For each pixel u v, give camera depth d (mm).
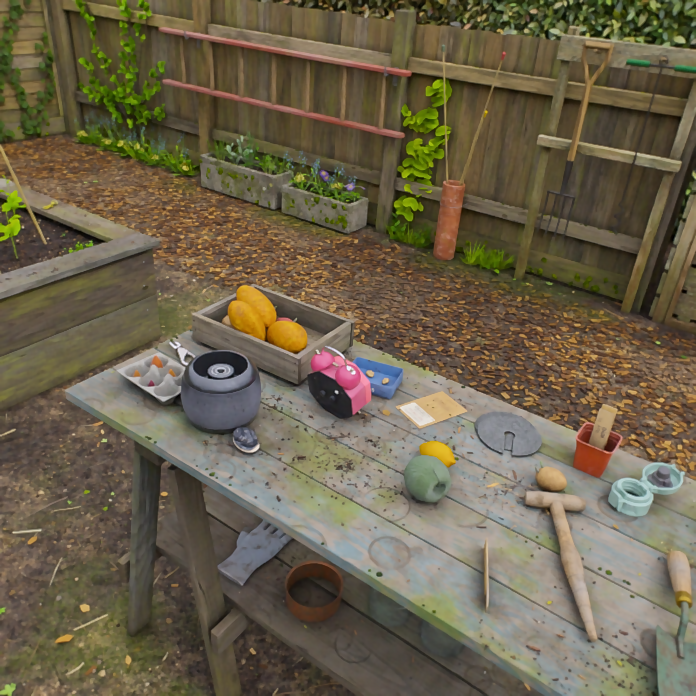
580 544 1067
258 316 1435
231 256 3902
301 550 1632
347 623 1465
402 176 4154
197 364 1254
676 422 2762
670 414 2797
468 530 1076
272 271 3779
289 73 4460
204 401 1189
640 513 1129
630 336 3385
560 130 3581
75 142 5770
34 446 2351
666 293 3451
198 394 1189
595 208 3629
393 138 4080
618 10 4385
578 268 3812
